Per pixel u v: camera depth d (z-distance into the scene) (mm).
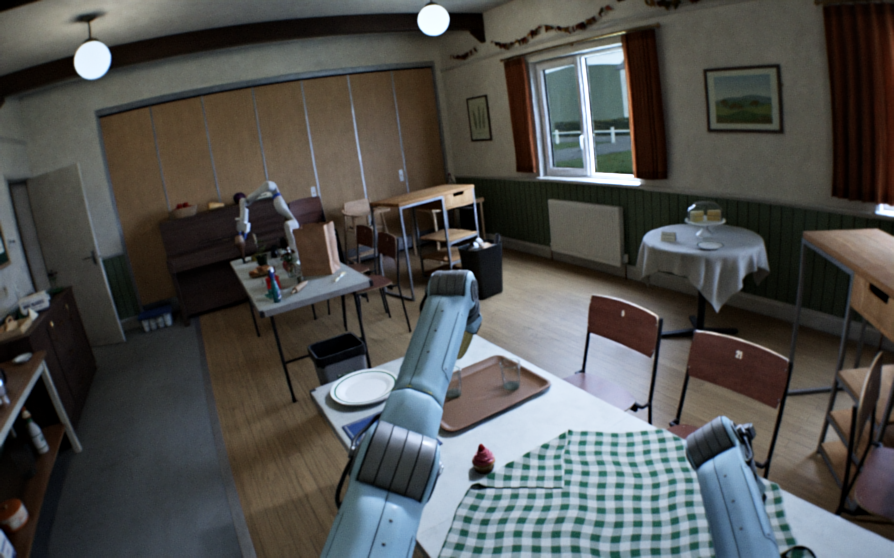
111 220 4866
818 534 806
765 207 3232
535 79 5171
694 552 878
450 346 741
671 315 3729
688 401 2595
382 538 455
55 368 2912
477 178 6584
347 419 1618
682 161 3805
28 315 2894
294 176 5956
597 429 1379
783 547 811
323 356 3038
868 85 2231
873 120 2284
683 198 3894
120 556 1838
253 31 4263
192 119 5169
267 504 2236
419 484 531
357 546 441
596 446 1304
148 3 2920
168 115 5012
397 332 4189
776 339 3040
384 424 580
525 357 3448
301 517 2135
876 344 2604
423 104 6647
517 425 1466
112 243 4919
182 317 5355
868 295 1510
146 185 5047
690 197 3827
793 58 2684
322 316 4806
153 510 2184
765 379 1467
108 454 2698
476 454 1280
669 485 1094
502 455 1337
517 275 5243
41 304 3056
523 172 5571
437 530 1088
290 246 3939
